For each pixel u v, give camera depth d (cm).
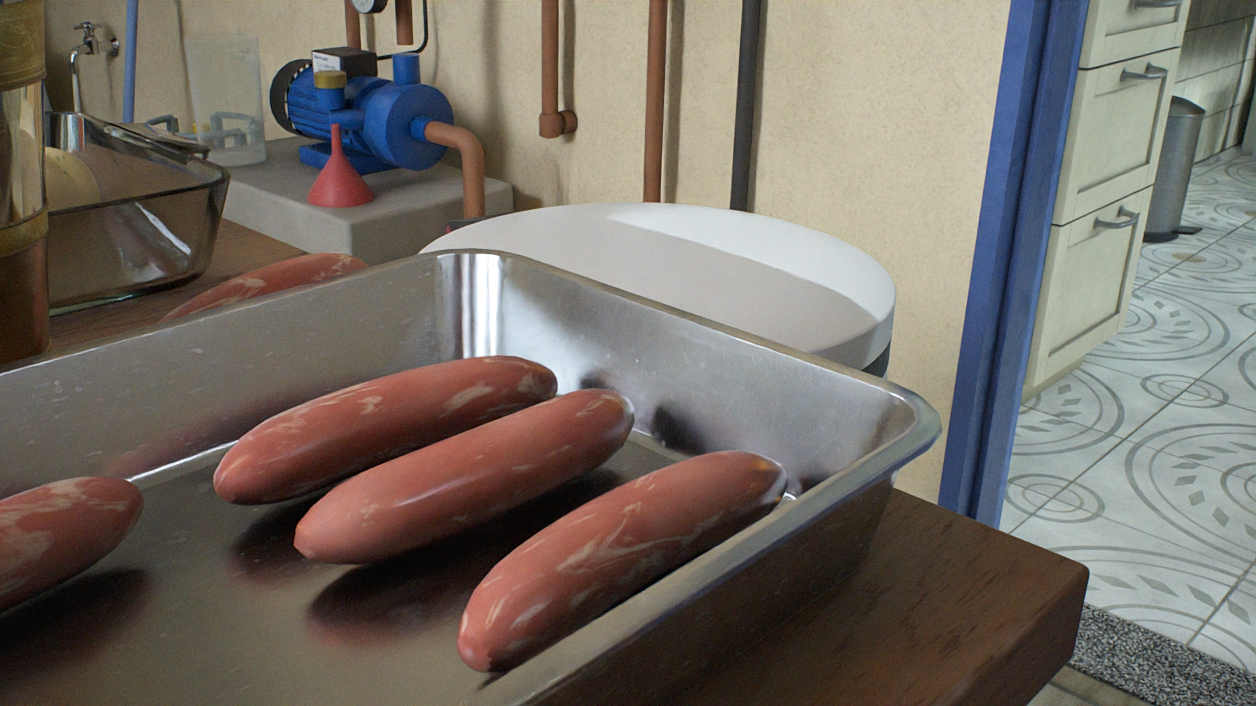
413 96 182.3
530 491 36.9
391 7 214.0
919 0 143.9
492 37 197.8
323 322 43.7
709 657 30.1
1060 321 212.8
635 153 182.7
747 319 73.2
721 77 167.5
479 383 41.3
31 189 39.7
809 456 38.5
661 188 180.9
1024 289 155.5
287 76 198.4
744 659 31.9
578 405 39.0
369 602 33.5
